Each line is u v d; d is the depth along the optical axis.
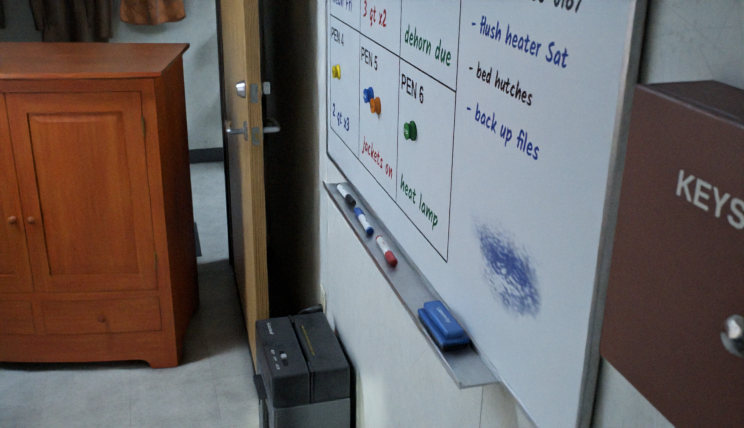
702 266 0.689
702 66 0.804
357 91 2.042
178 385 2.982
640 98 0.755
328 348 2.400
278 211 3.589
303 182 2.945
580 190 1.025
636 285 0.788
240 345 3.250
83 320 2.973
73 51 2.964
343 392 2.336
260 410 2.616
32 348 3.008
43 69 2.666
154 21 4.852
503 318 1.291
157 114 2.748
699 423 0.711
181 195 3.158
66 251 2.873
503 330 1.295
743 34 0.745
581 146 1.013
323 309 2.757
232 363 3.126
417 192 1.653
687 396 0.725
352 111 2.108
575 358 1.075
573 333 1.074
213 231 4.328
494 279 1.312
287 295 3.538
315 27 2.520
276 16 3.197
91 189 2.797
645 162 0.756
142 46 3.070
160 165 2.797
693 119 0.684
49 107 2.679
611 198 0.952
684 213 0.707
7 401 2.874
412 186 1.681
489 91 1.267
